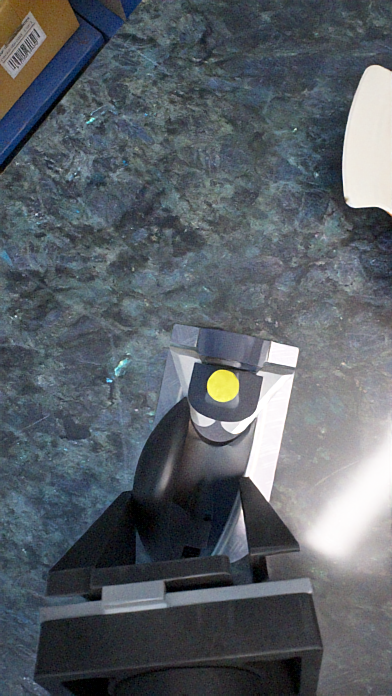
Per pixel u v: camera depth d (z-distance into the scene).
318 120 0.314
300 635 0.173
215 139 0.320
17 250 0.329
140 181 0.323
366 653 0.292
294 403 0.305
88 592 0.192
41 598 0.313
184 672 0.173
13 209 0.331
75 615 0.187
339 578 0.296
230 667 0.178
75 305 0.323
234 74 0.322
